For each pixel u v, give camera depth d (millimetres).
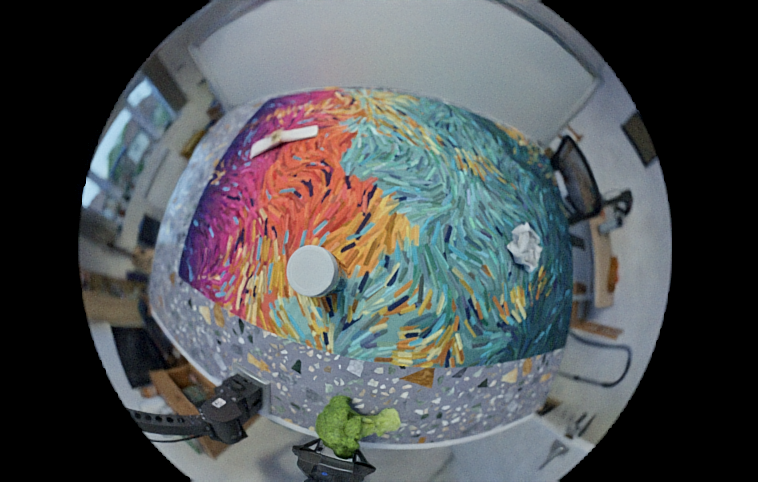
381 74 473
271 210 388
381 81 509
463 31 184
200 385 468
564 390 491
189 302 319
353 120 468
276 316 329
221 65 247
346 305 340
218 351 293
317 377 299
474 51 253
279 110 504
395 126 461
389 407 282
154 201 886
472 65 319
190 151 1159
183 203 406
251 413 198
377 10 165
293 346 315
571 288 340
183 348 272
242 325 319
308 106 500
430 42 278
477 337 321
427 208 392
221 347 297
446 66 367
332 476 64
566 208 522
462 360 309
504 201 405
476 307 338
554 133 377
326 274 225
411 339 324
